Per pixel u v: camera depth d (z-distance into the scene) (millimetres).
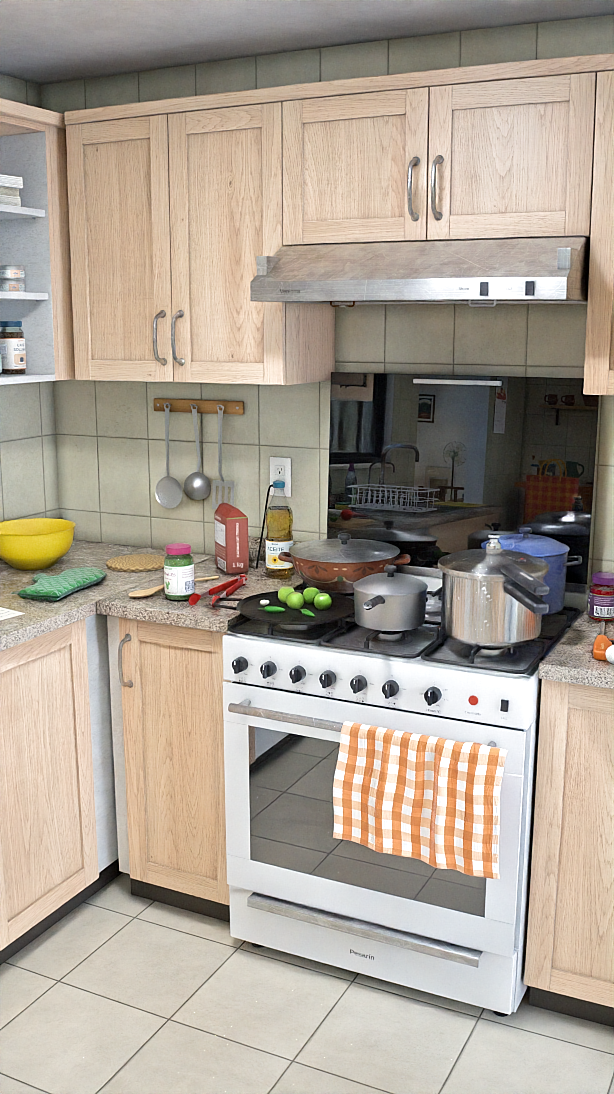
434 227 2458
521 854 2335
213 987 2584
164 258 2796
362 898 2493
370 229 2528
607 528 2734
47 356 2993
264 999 2538
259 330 2721
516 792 2264
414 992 2564
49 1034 2402
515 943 2384
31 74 3100
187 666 2688
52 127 2875
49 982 2598
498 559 2299
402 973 2496
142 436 3325
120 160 2808
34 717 2610
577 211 2308
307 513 3117
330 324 2934
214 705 2664
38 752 2635
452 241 2423
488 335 2776
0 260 3003
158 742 2779
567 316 2675
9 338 2915
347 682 2405
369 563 2693
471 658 2259
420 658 2350
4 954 2676
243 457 3177
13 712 2537
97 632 2833
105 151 2823
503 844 2302
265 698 2505
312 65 2844
